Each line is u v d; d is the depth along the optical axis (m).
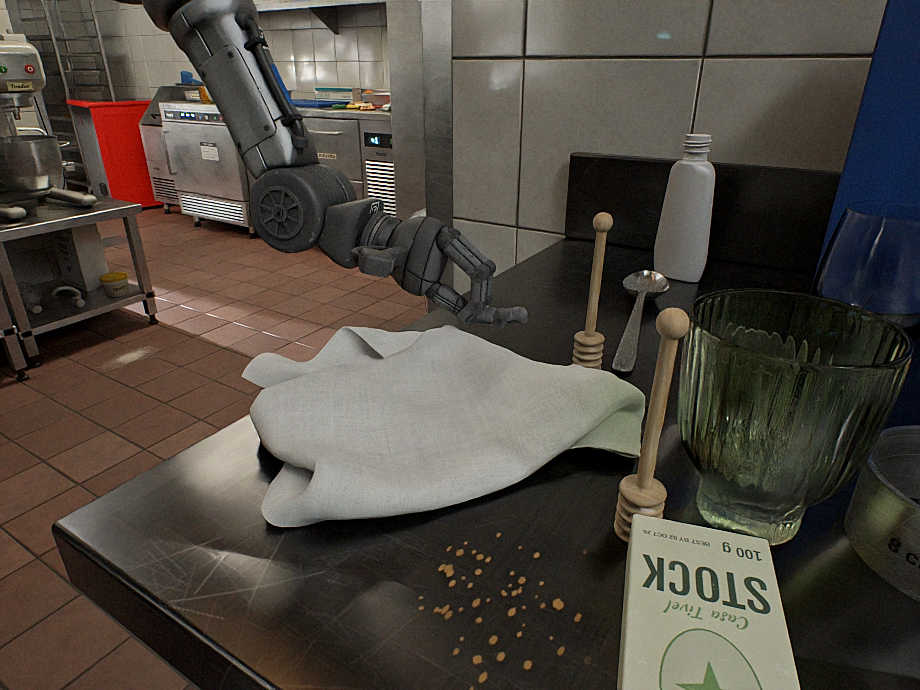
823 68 0.558
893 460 0.288
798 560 0.260
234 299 3.119
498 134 0.759
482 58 0.738
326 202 0.423
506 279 0.596
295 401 0.332
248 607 0.238
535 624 0.231
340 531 0.277
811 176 0.576
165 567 0.257
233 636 0.226
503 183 0.780
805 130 0.582
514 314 0.418
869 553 0.256
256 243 4.070
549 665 0.215
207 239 4.170
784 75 0.576
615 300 0.543
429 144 0.818
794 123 0.585
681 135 0.644
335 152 3.463
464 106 0.771
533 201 0.766
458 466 0.298
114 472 1.803
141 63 5.231
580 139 0.705
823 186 0.574
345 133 3.373
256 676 0.213
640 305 0.490
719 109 0.616
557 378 0.334
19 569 1.457
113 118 4.634
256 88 0.413
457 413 0.345
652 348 0.452
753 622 0.203
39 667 1.222
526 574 0.253
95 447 1.918
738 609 0.208
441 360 0.397
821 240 0.590
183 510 0.290
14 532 1.573
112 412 2.111
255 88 0.413
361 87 4.059
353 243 0.426
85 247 2.697
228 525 0.281
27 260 2.831
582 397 0.324
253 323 2.826
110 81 5.150
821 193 0.577
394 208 3.378
